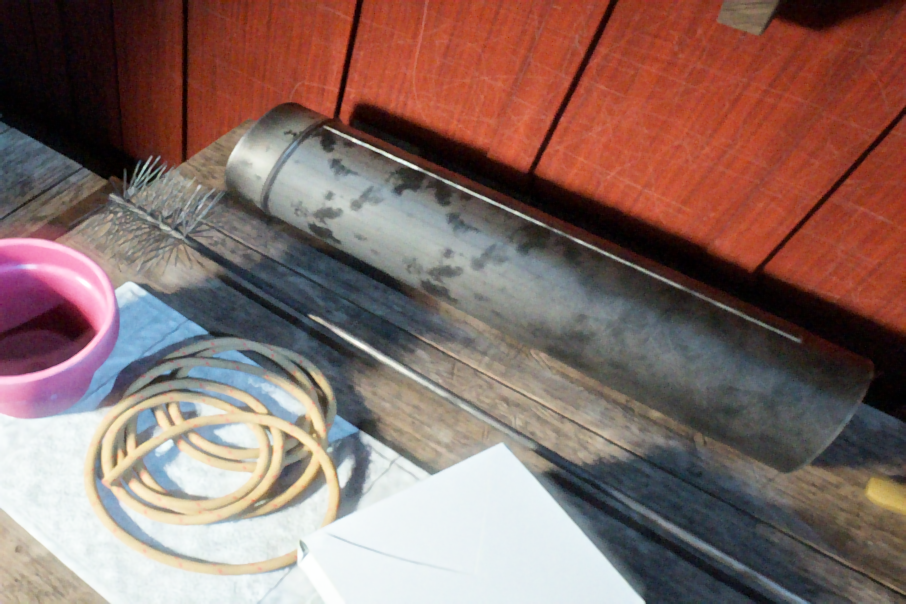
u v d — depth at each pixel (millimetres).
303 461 651
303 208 771
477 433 675
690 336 621
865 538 604
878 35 542
